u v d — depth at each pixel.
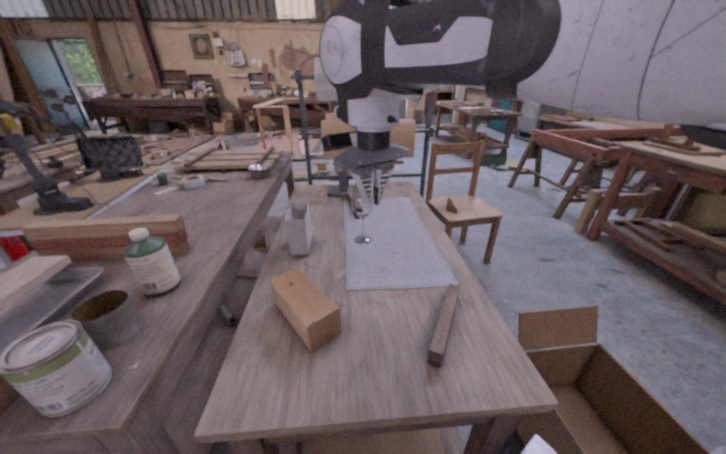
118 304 0.689
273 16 6.848
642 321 1.676
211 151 2.045
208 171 1.783
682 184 2.273
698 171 1.702
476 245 2.428
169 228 0.901
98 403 0.523
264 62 7.206
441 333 0.641
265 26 6.848
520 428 1.040
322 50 0.316
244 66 7.212
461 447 0.947
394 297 0.809
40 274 0.749
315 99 6.911
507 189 3.600
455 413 0.533
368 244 1.057
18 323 0.690
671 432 0.939
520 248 2.383
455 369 0.611
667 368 1.408
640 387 1.031
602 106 0.203
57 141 6.407
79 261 0.924
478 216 1.951
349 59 0.292
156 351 0.620
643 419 1.027
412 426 0.625
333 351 0.652
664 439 0.962
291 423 0.518
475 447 0.728
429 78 0.244
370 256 0.987
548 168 4.387
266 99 6.827
